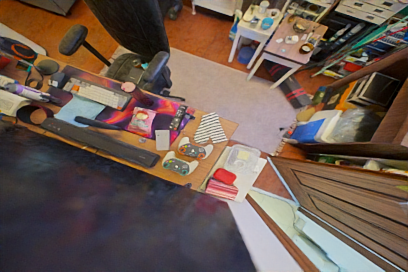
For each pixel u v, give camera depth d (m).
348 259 0.789
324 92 1.229
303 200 1.076
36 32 1.325
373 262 0.666
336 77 1.201
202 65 1.294
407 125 0.536
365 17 0.779
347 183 0.595
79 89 0.536
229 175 0.559
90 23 1.330
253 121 1.259
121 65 0.813
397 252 0.560
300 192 1.045
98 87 0.530
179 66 1.294
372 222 0.584
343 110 1.080
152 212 0.258
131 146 0.495
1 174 0.216
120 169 0.417
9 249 0.124
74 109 0.542
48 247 0.137
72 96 0.553
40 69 0.542
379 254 0.664
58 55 1.309
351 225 0.722
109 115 0.548
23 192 0.196
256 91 1.277
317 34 0.880
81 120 0.394
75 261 0.134
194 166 0.502
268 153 1.247
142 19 0.537
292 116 1.262
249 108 1.267
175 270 0.161
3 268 0.111
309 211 1.101
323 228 0.943
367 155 0.815
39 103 0.555
